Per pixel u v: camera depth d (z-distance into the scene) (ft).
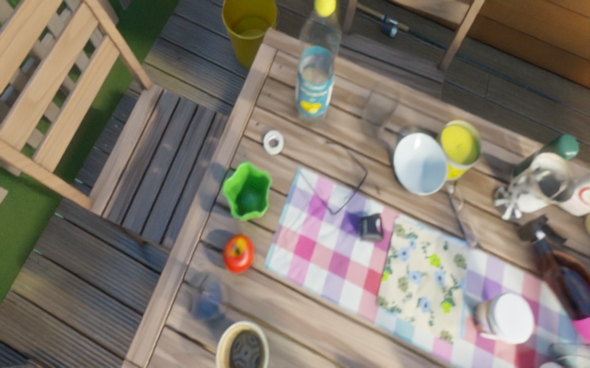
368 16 6.156
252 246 2.261
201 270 2.324
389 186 2.568
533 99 5.750
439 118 2.768
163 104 3.779
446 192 2.597
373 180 2.578
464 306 2.316
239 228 2.424
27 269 4.591
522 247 2.465
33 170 2.753
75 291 4.529
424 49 5.986
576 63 5.641
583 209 2.451
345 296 2.308
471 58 5.887
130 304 4.503
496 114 5.632
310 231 2.435
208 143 3.656
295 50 2.915
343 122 2.720
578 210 2.484
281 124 2.692
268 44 2.928
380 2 6.267
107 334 4.389
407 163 2.491
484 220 2.516
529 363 2.226
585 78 5.771
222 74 5.662
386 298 2.305
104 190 3.450
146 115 3.729
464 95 5.726
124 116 5.350
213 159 2.578
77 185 4.978
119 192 3.450
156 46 5.774
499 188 2.591
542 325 2.302
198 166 3.570
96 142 5.192
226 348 2.039
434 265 2.386
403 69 4.081
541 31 5.490
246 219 2.351
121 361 4.295
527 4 5.268
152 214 3.394
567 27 5.270
